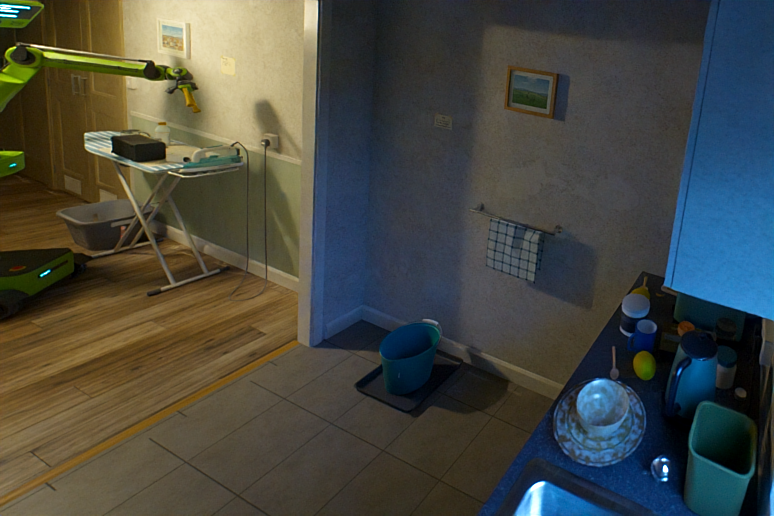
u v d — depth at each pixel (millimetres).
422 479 1621
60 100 3242
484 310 2189
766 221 810
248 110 2587
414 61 2159
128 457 1538
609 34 1823
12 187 3318
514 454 1779
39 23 3187
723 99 811
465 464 1705
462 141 2120
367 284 2430
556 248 2017
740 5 784
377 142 2293
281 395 1883
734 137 812
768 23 772
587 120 1897
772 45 774
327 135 2055
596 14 1832
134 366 1912
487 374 2188
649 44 1773
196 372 1932
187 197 2868
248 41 2522
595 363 1264
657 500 889
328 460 1637
